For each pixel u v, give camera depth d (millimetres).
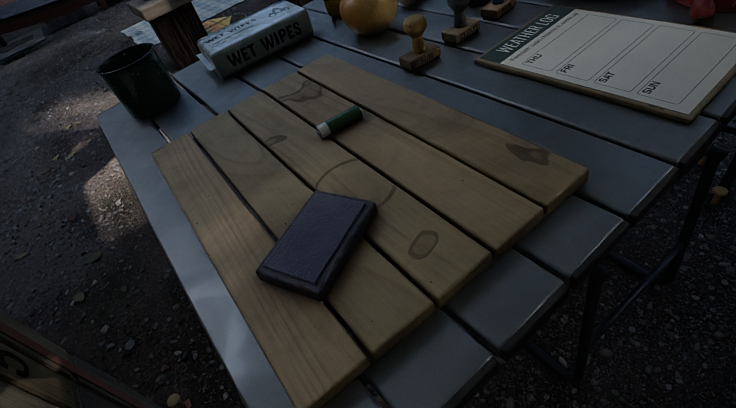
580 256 274
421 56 492
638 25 442
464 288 279
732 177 1024
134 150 542
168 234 399
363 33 595
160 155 483
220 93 599
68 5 943
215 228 364
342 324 283
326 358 252
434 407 231
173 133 547
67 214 1854
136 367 1174
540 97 405
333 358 251
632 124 348
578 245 280
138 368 1169
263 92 575
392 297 271
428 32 570
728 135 1230
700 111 332
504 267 283
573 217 297
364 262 297
